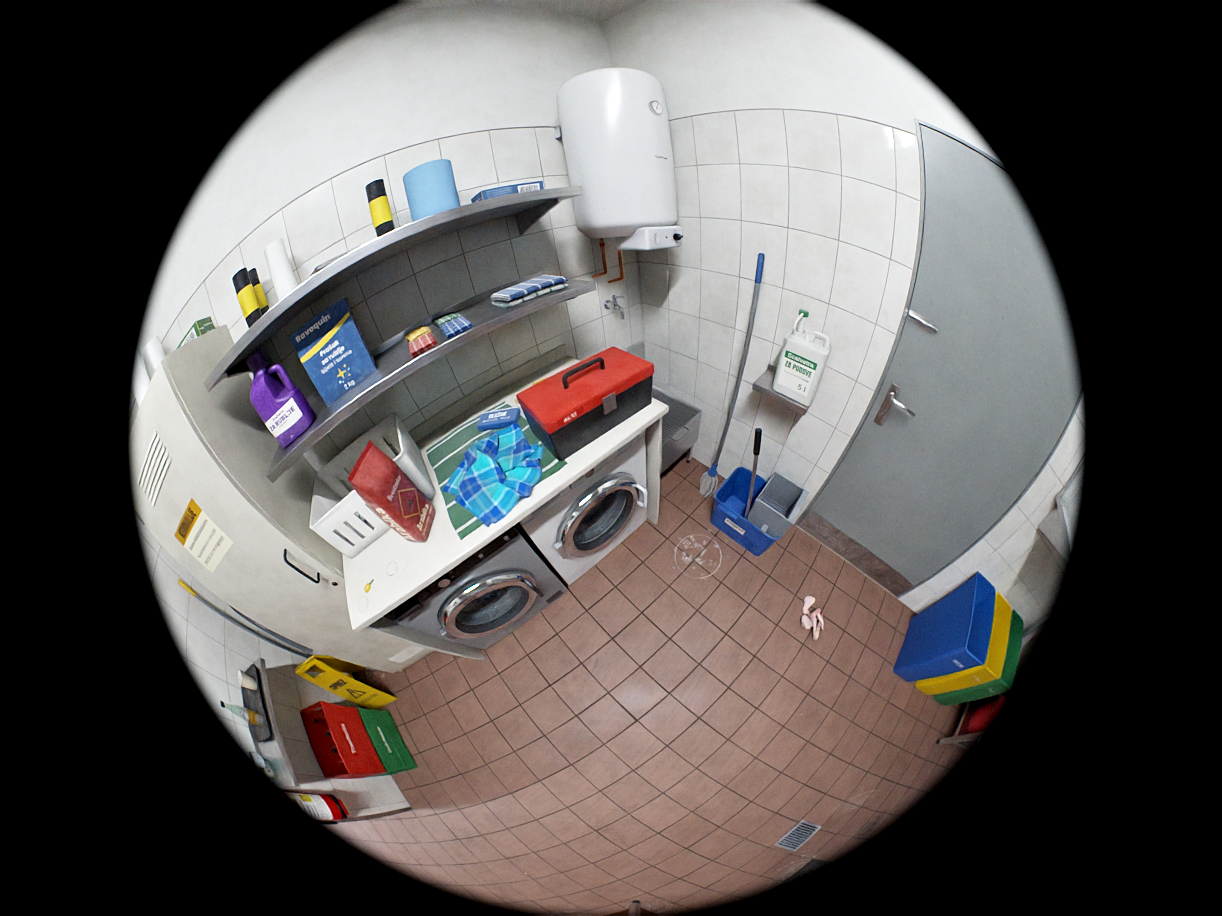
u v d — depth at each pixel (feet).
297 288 0.937
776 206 2.178
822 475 3.698
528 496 2.465
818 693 2.261
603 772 2.034
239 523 0.783
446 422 3.546
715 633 3.590
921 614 2.062
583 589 4.489
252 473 1.038
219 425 0.648
